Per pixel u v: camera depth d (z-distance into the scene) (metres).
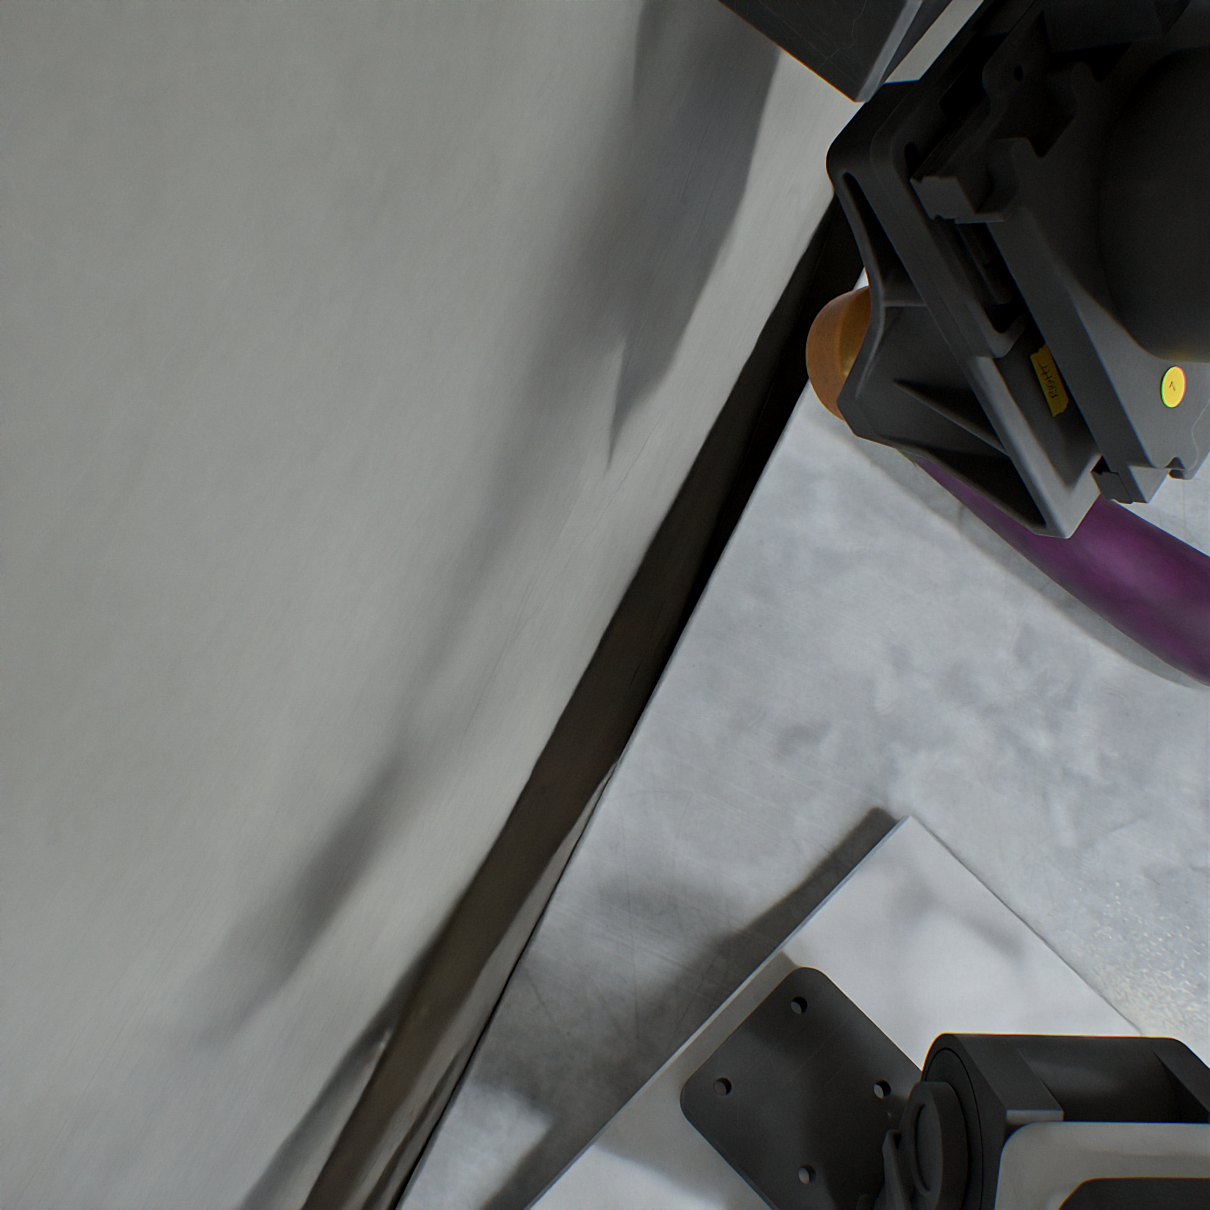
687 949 0.567
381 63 0.148
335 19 0.134
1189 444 0.299
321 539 0.200
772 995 0.540
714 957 0.567
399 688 0.292
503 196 0.209
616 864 0.577
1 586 0.123
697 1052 0.538
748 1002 0.548
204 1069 0.280
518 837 0.707
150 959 0.213
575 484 0.387
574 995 0.555
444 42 0.162
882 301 0.303
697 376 0.544
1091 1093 0.405
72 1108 0.210
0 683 0.131
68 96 0.101
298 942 0.311
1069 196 0.263
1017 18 0.265
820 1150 0.519
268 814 0.239
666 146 0.301
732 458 0.949
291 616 0.203
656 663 1.194
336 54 0.138
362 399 0.190
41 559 0.128
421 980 0.581
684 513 0.780
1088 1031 0.558
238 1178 0.375
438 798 0.407
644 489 0.547
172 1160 0.289
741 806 0.593
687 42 0.276
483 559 0.314
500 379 0.256
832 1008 0.540
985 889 0.576
